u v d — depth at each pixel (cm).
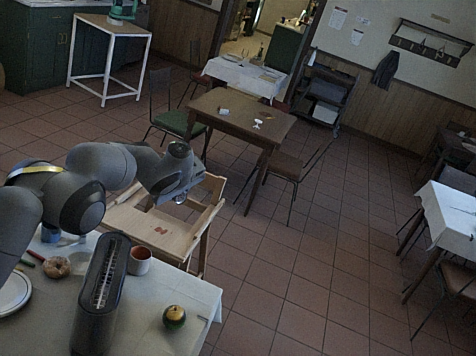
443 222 278.0
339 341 256.7
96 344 111.0
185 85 604.6
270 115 358.2
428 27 538.1
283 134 326.7
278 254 315.5
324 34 603.8
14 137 342.5
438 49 571.0
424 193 339.9
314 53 571.8
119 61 557.1
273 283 284.6
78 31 450.5
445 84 585.3
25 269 135.8
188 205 216.2
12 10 376.8
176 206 328.7
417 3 556.8
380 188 493.7
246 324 245.2
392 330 280.8
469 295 261.9
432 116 606.4
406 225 428.4
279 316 259.4
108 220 172.7
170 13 654.3
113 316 110.0
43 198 80.8
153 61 660.1
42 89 439.2
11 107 385.3
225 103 348.7
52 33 413.0
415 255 379.9
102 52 510.2
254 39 1155.2
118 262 124.2
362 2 574.4
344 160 538.6
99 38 492.3
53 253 145.5
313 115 608.8
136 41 588.0
